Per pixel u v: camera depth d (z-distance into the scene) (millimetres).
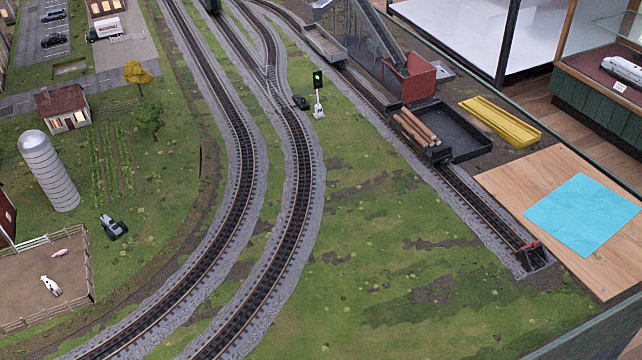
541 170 1195
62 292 976
